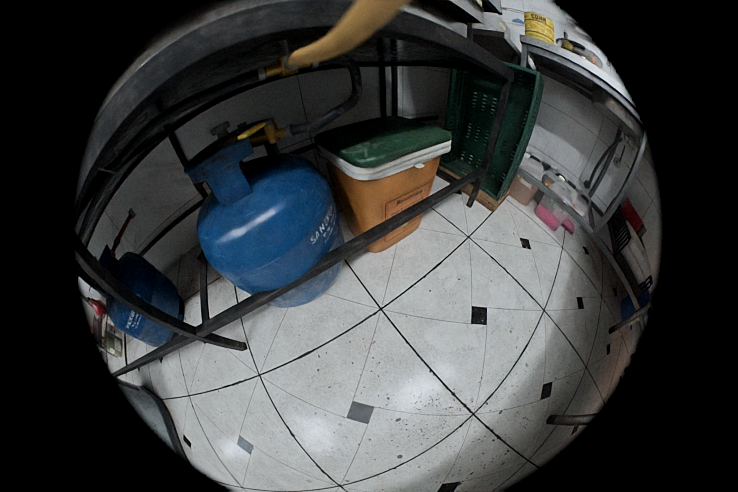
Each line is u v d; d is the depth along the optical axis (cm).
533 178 57.6
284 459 13.6
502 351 33.4
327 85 63.8
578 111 31.4
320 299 50.7
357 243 37.2
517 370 27.6
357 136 37.0
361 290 52.2
